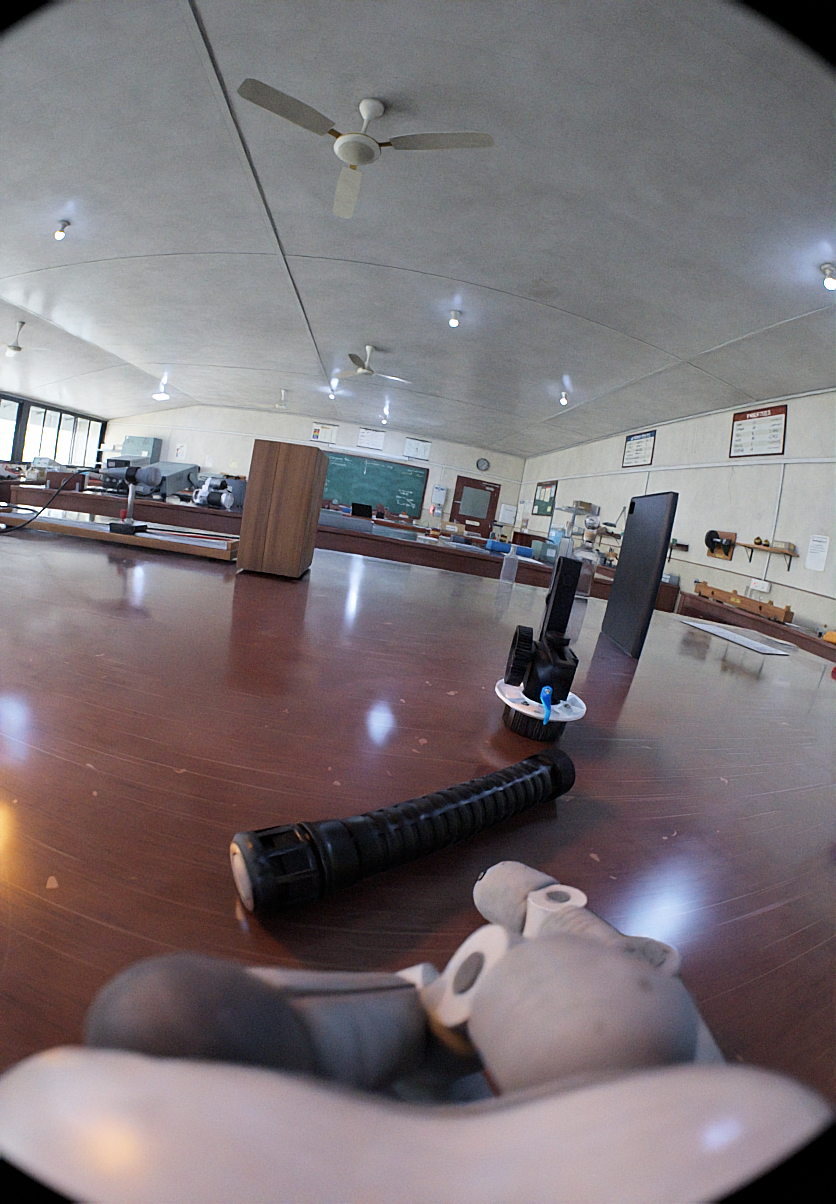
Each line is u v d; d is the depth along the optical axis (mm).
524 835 192
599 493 6512
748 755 298
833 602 2274
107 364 5804
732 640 952
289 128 1322
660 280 2051
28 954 72
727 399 3396
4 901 85
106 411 8662
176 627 388
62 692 224
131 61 677
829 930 100
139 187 1675
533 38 646
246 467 10040
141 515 2103
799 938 102
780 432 2870
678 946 116
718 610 2859
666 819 208
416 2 553
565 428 6622
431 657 449
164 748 206
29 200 1474
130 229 2158
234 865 130
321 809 191
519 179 1550
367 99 1115
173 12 475
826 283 1166
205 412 9670
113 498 2063
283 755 229
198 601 486
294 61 869
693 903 140
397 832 151
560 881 160
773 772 266
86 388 6716
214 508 2198
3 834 111
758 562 3164
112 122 1042
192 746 215
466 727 305
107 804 152
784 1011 69
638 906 142
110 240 2261
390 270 2842
